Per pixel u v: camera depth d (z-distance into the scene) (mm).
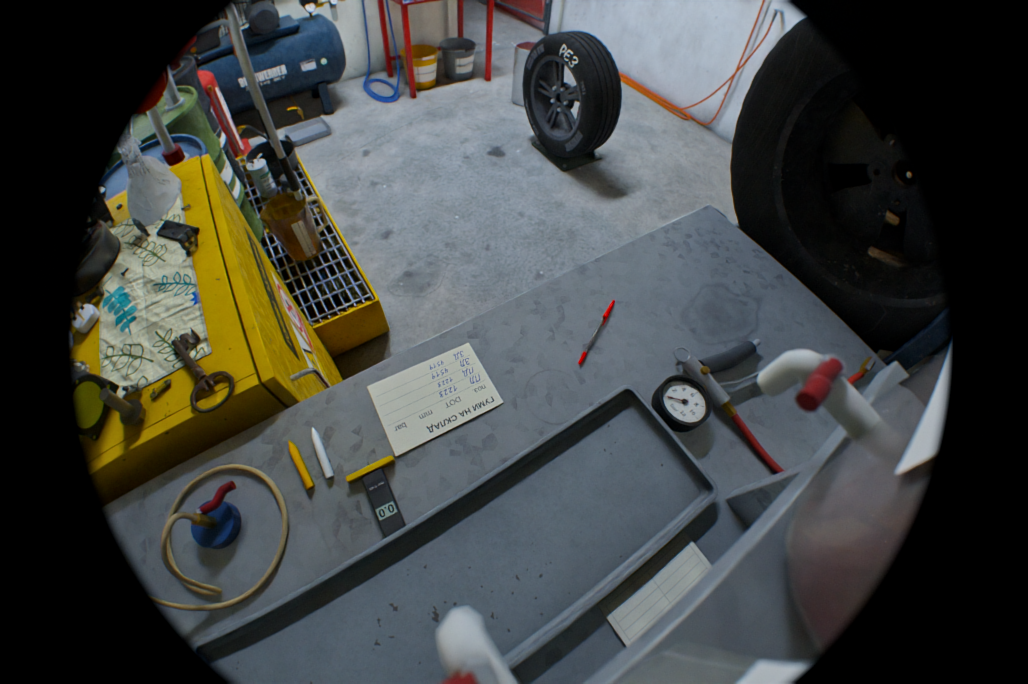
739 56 2271
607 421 497
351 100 2598
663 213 2135
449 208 2027
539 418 496
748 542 178
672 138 2599
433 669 345
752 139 685
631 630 373
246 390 446
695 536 431
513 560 405
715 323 599
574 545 417
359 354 1534
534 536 419
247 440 452
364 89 2676
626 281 632
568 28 3338
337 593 374
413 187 2101
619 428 493
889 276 624
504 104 2667
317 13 2102
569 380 528
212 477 424
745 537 187
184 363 454
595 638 371
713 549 423
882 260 663
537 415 498
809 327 611
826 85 539
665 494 452
